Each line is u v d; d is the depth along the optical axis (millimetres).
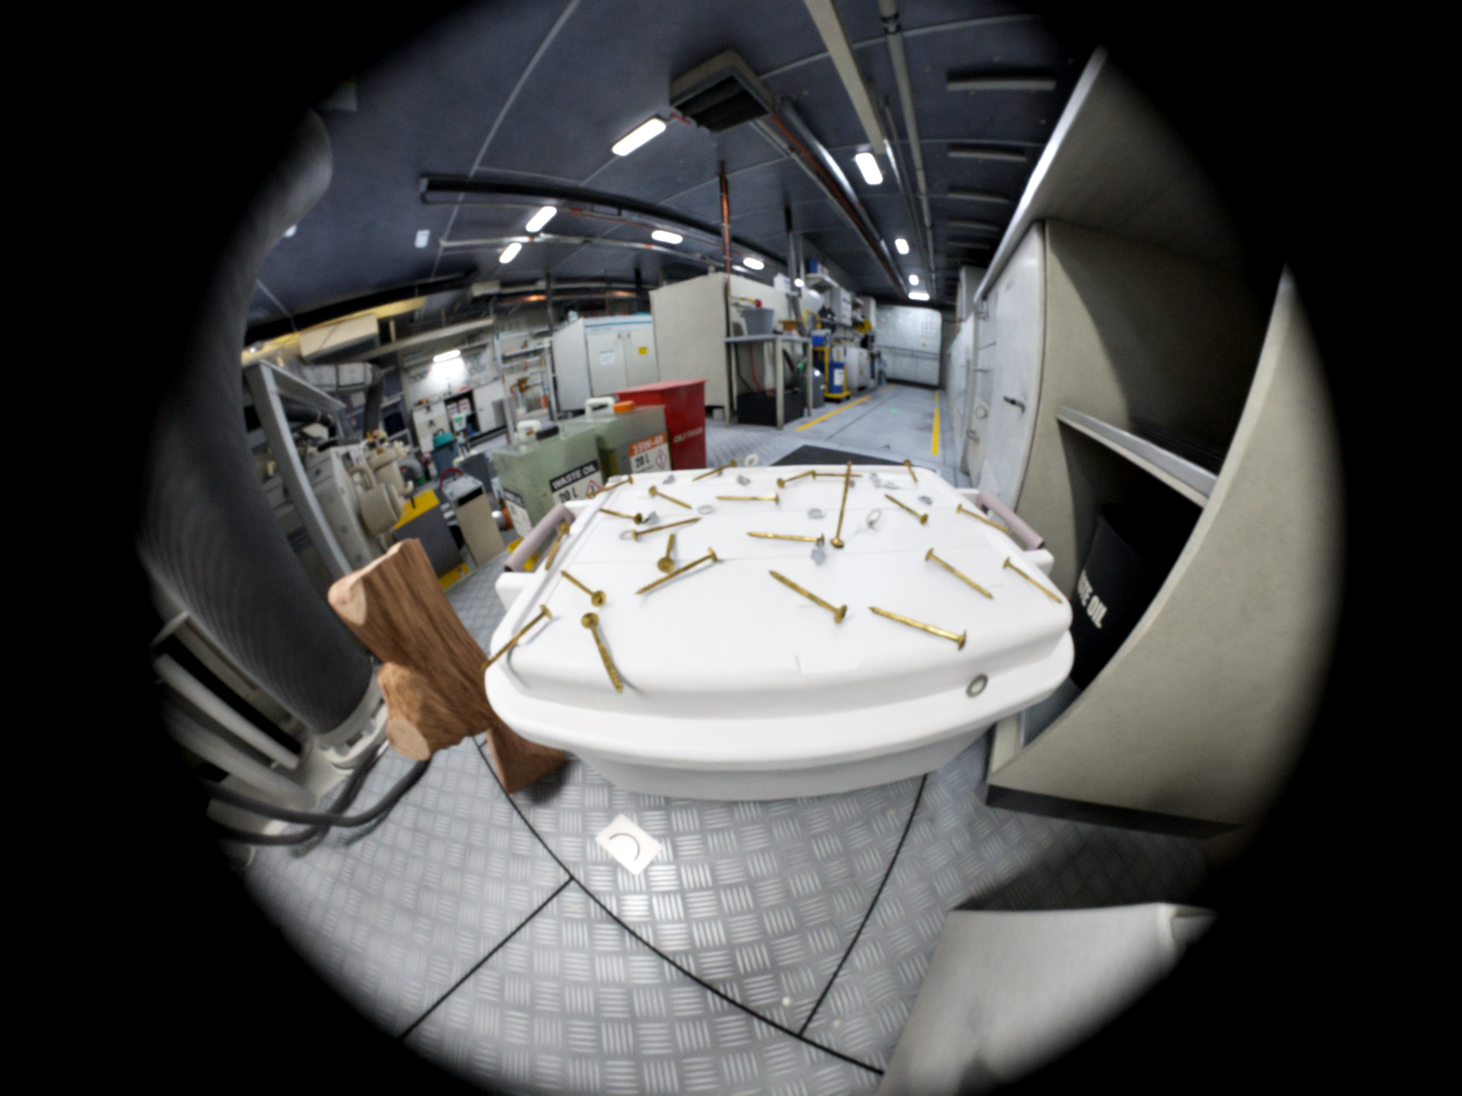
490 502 1302
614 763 260
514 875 199
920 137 678
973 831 241
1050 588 191
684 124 764
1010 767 219
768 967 138
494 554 984
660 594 239
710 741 172
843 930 171
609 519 348
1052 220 191
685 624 213
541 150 680
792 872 254
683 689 170
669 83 454
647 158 1043
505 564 255
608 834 293
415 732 174
